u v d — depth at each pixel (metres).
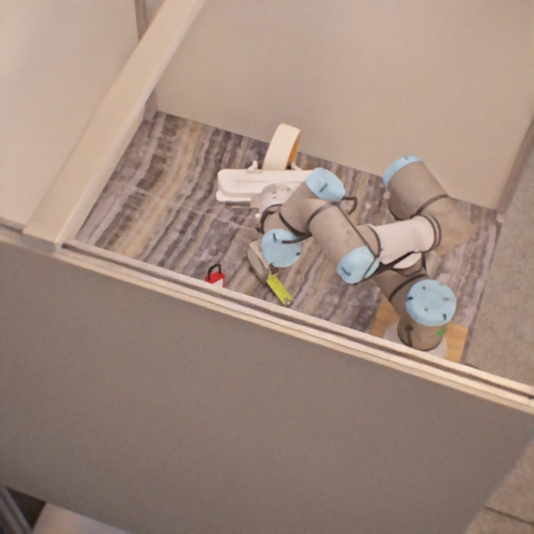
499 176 1.970
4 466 1.571
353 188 2.080
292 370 0.905
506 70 1.732
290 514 1.264
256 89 2.007
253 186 1.587
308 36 1.831
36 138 1.649
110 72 1.885
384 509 1.127
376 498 1.107
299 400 0.956
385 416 0.918
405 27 1.730
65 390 1.168
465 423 0.872
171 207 2.033
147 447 1.239
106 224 2.002
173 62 2.027
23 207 1.686
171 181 2.071
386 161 2.054
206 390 1.016
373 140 2.013
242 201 1.570
